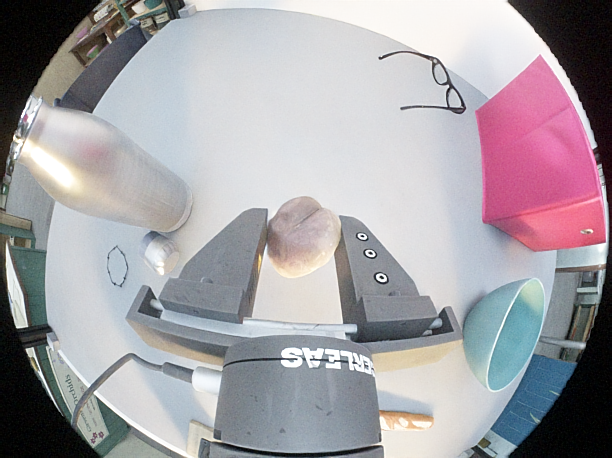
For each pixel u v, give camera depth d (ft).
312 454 0.192
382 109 1.059
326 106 1.037
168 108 0.989
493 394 0.903
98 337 0.806
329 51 1.095
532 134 0.585
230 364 0.196
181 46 1.056
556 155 0.421
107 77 1.595
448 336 0.249
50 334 0.660
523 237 0.918
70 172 0.249
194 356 0.260
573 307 4.466
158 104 0.990
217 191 0.955
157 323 0.227
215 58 1.047
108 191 0.384
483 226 1.027
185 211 0.834
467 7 0.483
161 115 0.982
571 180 0.334
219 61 1.044
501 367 0.690
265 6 1.121
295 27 1.117
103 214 0.425
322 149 1.006
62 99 1.011
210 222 0.938
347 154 1.011
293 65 1.062
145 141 0.960
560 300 4.319
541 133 0.508
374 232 0.977
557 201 0.445
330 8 1.051
